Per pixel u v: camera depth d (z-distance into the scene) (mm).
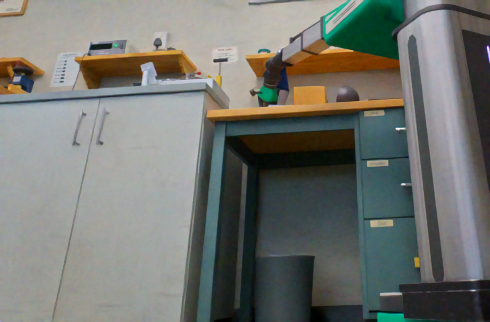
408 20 1238
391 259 1595
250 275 2102
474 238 934
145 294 1614
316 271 2159
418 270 1573
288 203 2309
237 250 2231
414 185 1087
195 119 1891
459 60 1116
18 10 2987
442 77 1098
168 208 1739
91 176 1821
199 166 1826
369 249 1615
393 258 1596
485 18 1225
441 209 993
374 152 1766
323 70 2581
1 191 1826
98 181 1810
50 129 1928
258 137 2131
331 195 2308
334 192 2313
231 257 2120
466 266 917
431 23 1169
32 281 1666
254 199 2252
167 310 1585
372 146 1777
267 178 2373
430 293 948
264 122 1901
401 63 1233
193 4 2902
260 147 2274
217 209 1751
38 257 1701
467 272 912
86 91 1980
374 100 1849
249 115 1870
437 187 1017
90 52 2569
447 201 985
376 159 1766
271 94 2067
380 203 1681
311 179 2352
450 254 946
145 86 1966
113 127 1907
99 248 1696
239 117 1887
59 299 1631
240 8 2857
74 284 1649
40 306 1626
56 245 1715
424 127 1095
